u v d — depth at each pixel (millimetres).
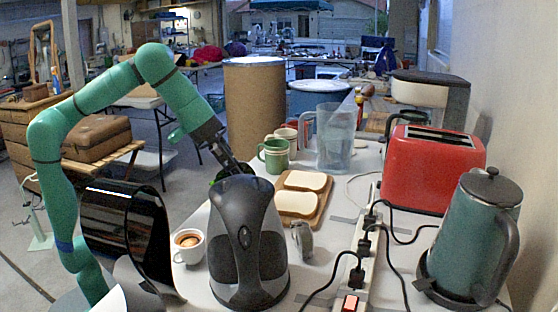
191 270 582
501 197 394
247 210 408
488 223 403
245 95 2531
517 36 660
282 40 7780
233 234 390
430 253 520
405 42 4482
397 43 4687
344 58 4320
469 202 425
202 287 541
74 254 750
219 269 460
